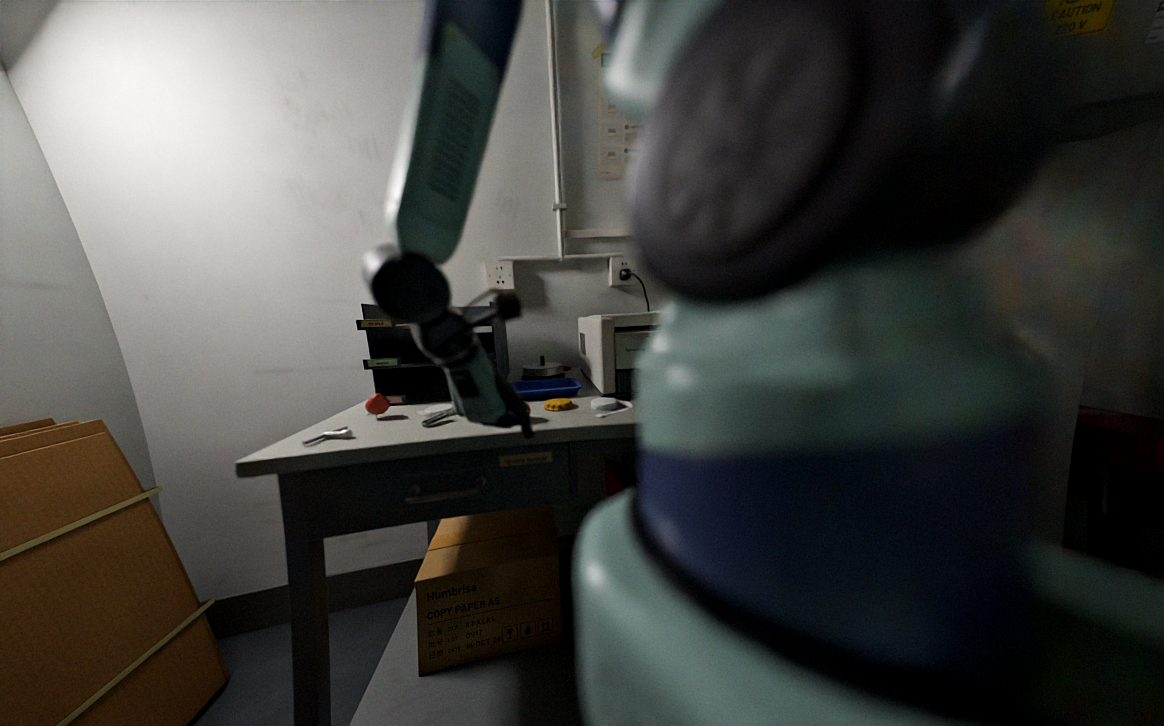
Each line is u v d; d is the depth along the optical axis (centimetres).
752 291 14.3
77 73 95.8
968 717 13.0
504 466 56.1
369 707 76.1
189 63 96.5
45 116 96.6
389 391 82.6
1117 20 61.3
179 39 95.9
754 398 13.6
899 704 13.1
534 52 101.3
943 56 10.3
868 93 11.3
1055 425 88.2
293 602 57.5
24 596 78.6
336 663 104.5
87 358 98.7
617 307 113.9
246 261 103.2
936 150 10.9
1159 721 13.0
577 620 88.1
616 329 91.9
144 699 90.0
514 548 82.9
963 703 13.3
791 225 12.9
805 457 13.1
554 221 107.9
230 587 116.8
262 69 97.5
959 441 12.4
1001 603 13.6
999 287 82.4
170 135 98.2
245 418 109.5
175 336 104.8
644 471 20.3
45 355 92.8
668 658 14.5
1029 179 15.9
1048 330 84.7
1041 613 16.1
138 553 92.3
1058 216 80.9
